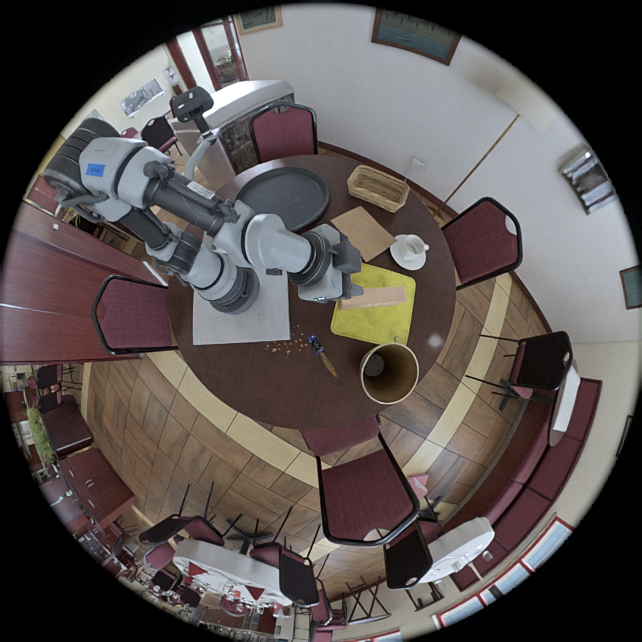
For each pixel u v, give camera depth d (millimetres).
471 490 1139
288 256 168
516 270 1241
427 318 555
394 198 589
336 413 530
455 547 442
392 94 580
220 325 534
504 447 1146
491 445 1198
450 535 562
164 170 61
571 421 559
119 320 489
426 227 585
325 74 558
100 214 71
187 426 1228
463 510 993
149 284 686
